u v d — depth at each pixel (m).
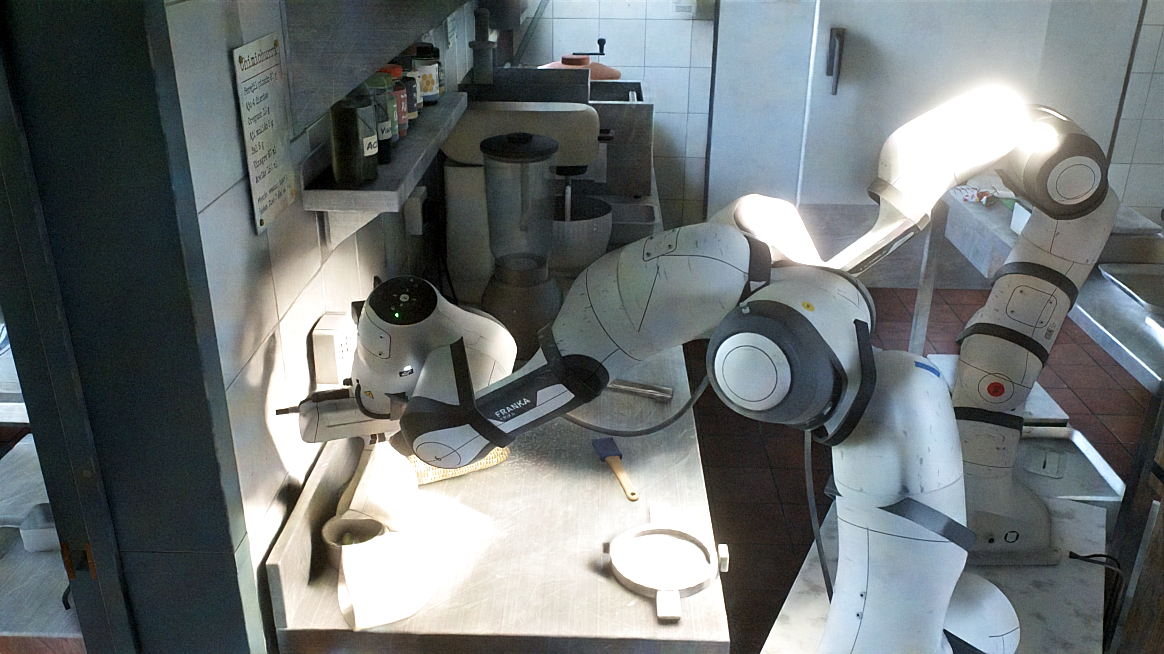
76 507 1.090
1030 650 1.407
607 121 2.832
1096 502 2.489
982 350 1.446
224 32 1.055
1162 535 1.888
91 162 0.929
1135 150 4.442
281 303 1.258
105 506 1.080
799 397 0.801
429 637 1.222
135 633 1.156
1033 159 1.305
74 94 0.903
